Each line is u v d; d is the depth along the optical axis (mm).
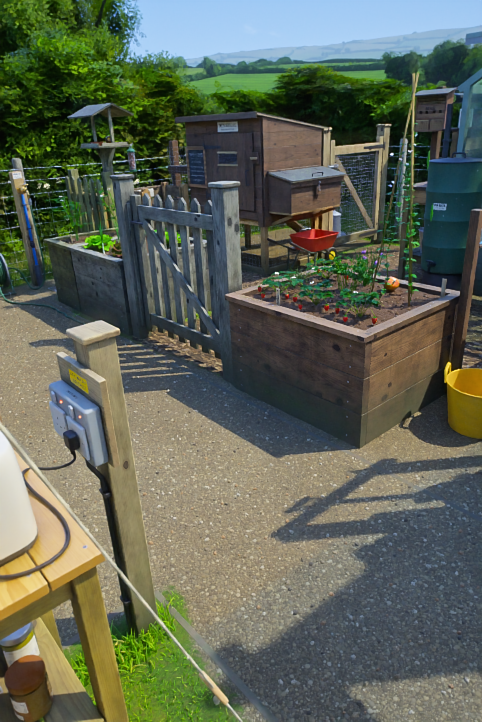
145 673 1466
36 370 3385
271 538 1922
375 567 1777
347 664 1464
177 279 3307
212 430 2623
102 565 1838
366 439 2438
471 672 1428
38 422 2772
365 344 2208
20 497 855
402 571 1756
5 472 824
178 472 2316
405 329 2388
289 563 1809
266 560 1826
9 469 831
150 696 1406
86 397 1225
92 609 920
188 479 2266
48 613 1358
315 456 2381
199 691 1413
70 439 1184
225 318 2937
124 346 3696
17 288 5225
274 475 2266
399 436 2500
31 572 843
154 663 1492
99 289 4029
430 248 3926
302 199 4870
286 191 4791
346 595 1677
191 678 1447
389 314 2480
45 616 1354
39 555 881
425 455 2351
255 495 2149
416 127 5472
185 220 3050
